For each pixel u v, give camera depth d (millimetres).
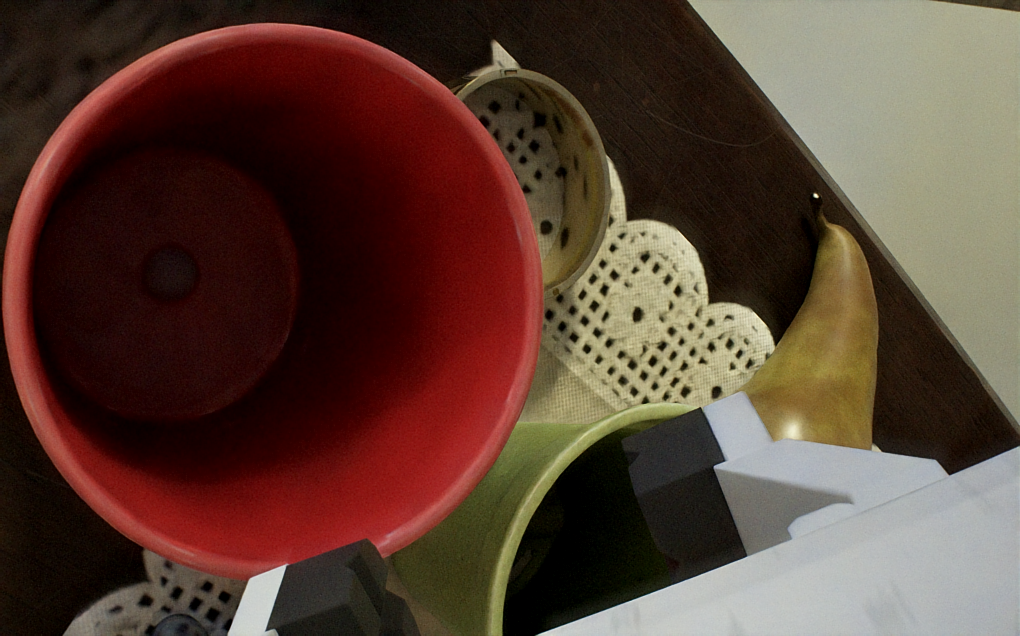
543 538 361
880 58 886
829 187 423
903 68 863
